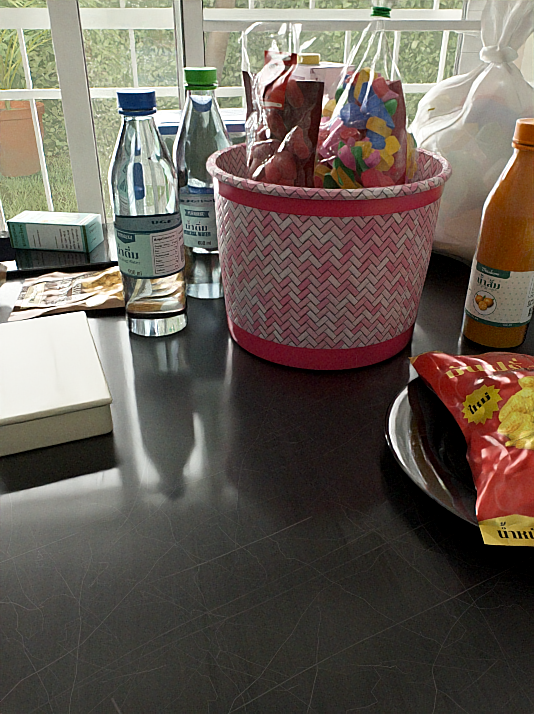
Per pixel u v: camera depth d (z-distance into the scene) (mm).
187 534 388
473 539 386
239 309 569
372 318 535
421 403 487
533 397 415
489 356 487
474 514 379
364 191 465
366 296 519
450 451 451
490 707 294
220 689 301
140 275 578
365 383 544
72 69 1360
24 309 670
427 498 418
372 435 478
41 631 328
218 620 334
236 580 357
